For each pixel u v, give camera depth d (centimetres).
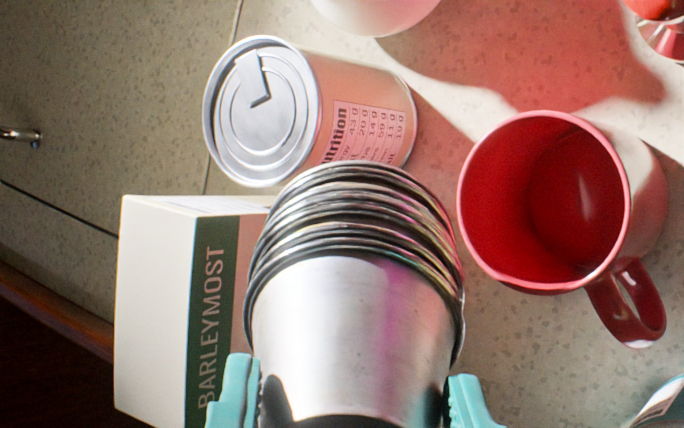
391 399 25.4
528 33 48.5
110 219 55.3
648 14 37.9
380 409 24.8
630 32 47.2
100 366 114.5
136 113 55.2
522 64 48.5
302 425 24.0
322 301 27.5
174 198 38.1
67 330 52.0
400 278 29.5
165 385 34.0
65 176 56.8
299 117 39.9
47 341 102.5
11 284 54.2
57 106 57.5
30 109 58.4
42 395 101.7
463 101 49.2
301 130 39.8
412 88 50.0
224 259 36.2
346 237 30.1
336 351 26.0
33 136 57.1
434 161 49.4
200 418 34.8
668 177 46.2
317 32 51.8
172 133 54.2
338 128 41.2
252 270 31.3
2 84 59.6
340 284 28.2
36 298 53.5
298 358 25.8
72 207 56.5
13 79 59.2
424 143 49.6
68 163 56.8
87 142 56.4
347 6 44.9
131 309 34.7
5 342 94.0
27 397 98.5
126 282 34.8
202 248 34.5
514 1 48.9
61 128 57.2
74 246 56.2
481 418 25.2
